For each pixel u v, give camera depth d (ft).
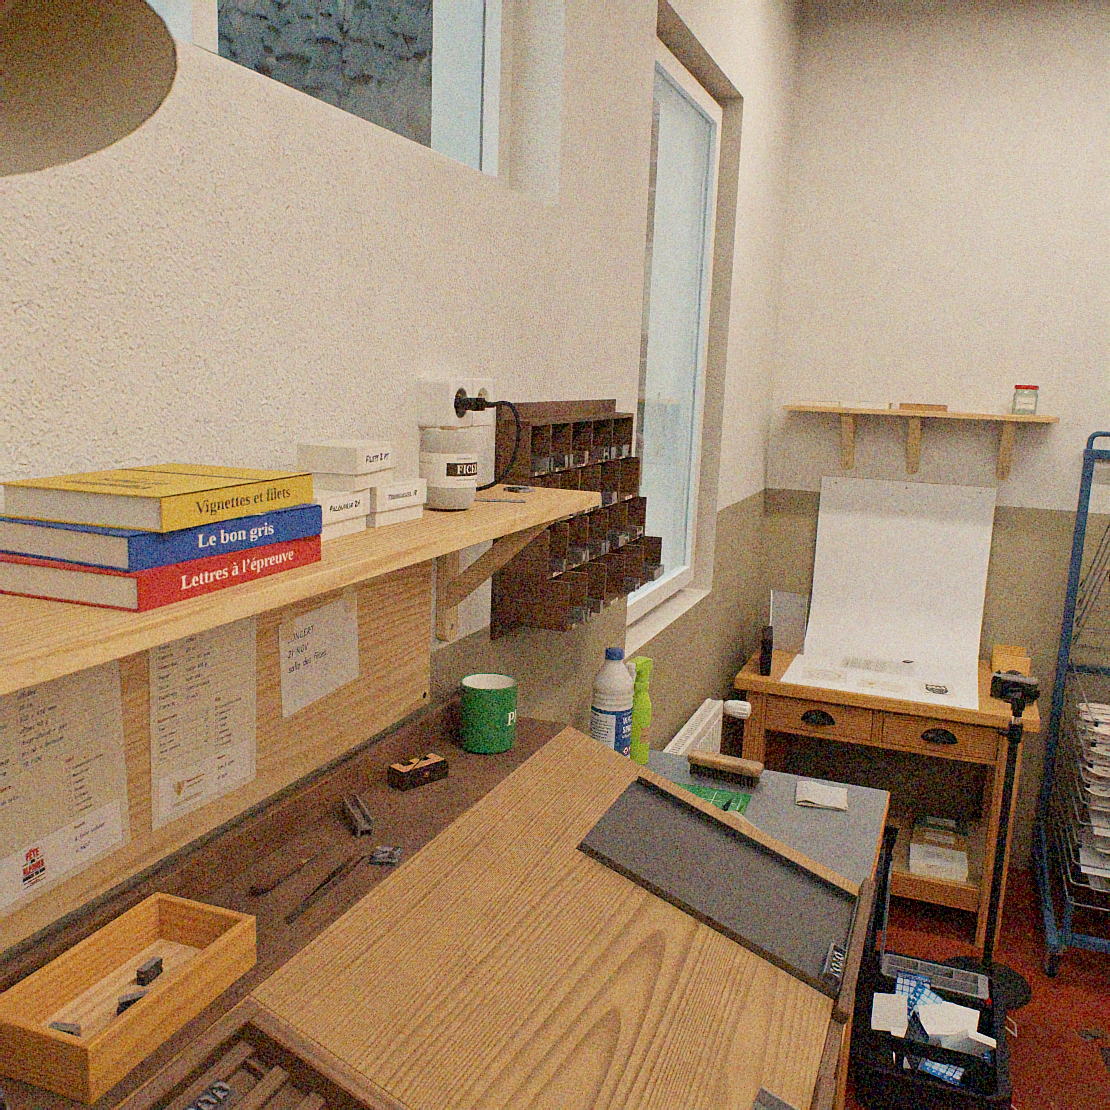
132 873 3.010
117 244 2.786
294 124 3.434
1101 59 10.492
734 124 9.420
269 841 3.548
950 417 10.936
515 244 5.137
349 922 3.176
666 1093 3.000
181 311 3.035
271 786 3.604
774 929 3.987
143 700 2.981
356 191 3.807
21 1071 2.399
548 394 5.736
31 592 2.253
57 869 2.743
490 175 5.463
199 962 2.664
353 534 3.234
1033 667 11.617
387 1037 2.816
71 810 2.768
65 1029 2.506
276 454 3.522
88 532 2.199
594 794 4.457
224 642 3.286
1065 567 11.337
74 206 2.643
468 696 4.517
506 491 4.517
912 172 11.306
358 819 3.705
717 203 9.584
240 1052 2.541
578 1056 3.008
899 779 12.371
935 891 10.390
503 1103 2.753
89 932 2.815
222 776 3.344
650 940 3.646
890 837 11.301
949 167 11.162
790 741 12.803
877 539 11.981
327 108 4.078
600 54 5.951
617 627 7.381
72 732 2.744
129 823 2.974
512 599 5.286
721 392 9.839
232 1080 2.495
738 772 6.595
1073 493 11.196
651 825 4.378
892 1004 8.792
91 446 2.773
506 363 5.180
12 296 2.500
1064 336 10.998
